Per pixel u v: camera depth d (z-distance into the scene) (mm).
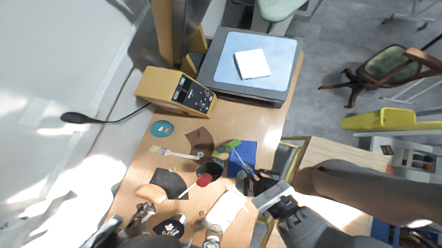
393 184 302
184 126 559
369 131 1352
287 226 215
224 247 484
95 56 309
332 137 1343
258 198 237
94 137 347
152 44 454
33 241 294
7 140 228
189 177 525
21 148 247
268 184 300
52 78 255
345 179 401
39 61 233
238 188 436
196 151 541
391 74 843
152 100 368
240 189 437
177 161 536
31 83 233
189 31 262
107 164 440
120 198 514
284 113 567
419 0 1613
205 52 551
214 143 546
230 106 573
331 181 434
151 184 522
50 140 282
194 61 559
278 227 228
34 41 221
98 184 433
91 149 373
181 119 564
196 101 409
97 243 213
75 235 414
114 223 232
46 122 240
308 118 1377
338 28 1554
